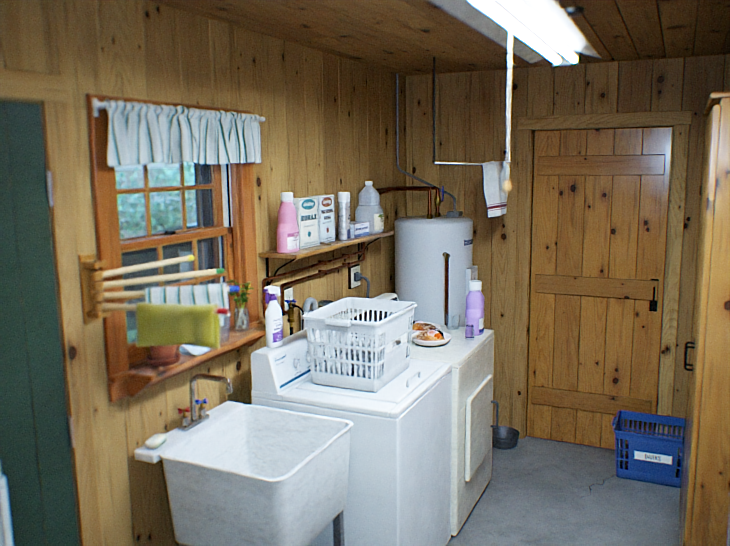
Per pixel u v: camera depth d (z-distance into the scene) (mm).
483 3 1572
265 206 3078
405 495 2683
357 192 3944
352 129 3839
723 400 2475
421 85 4479
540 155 4252
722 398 2476
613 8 2563
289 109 3218
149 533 2496
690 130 3848
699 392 2508
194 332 2074
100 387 2243
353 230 3592
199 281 2746
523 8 1664
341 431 2513
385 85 4223
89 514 2207
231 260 2923
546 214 4291
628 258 4122
